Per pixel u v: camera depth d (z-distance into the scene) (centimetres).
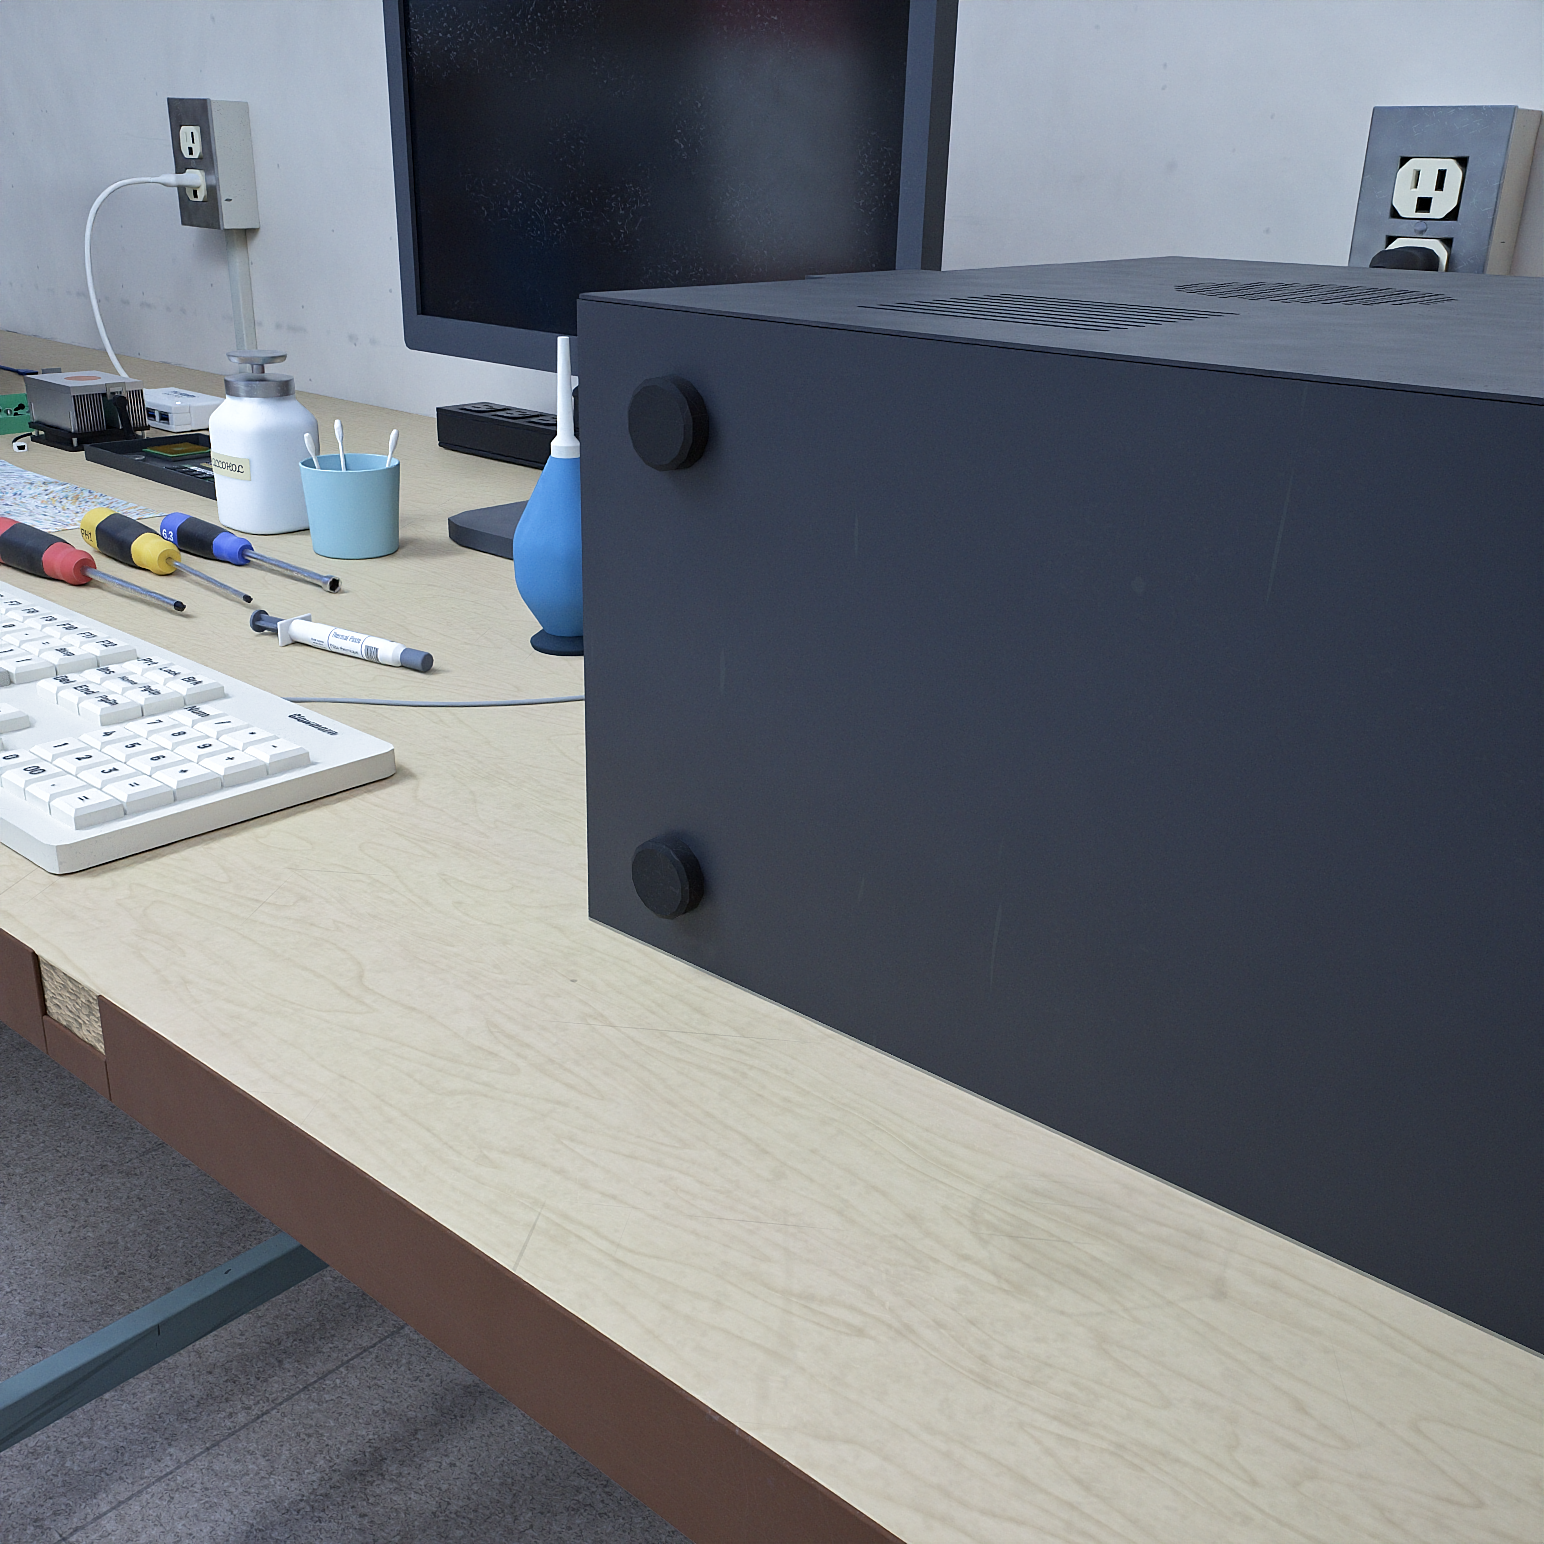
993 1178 40.5
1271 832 35.9
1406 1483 31.6
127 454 126.6
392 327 150.2
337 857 57.5
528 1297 36.3
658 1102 43.2
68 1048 50.5
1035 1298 36.3
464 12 99.8
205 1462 127.1
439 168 105.1
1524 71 83.3
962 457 38.7
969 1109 43.3
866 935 45.0
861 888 44.7
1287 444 33.3
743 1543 33.2
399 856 57.7
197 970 49.5
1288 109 91.4
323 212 152.4
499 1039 46.1
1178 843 37.6
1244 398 33.7
